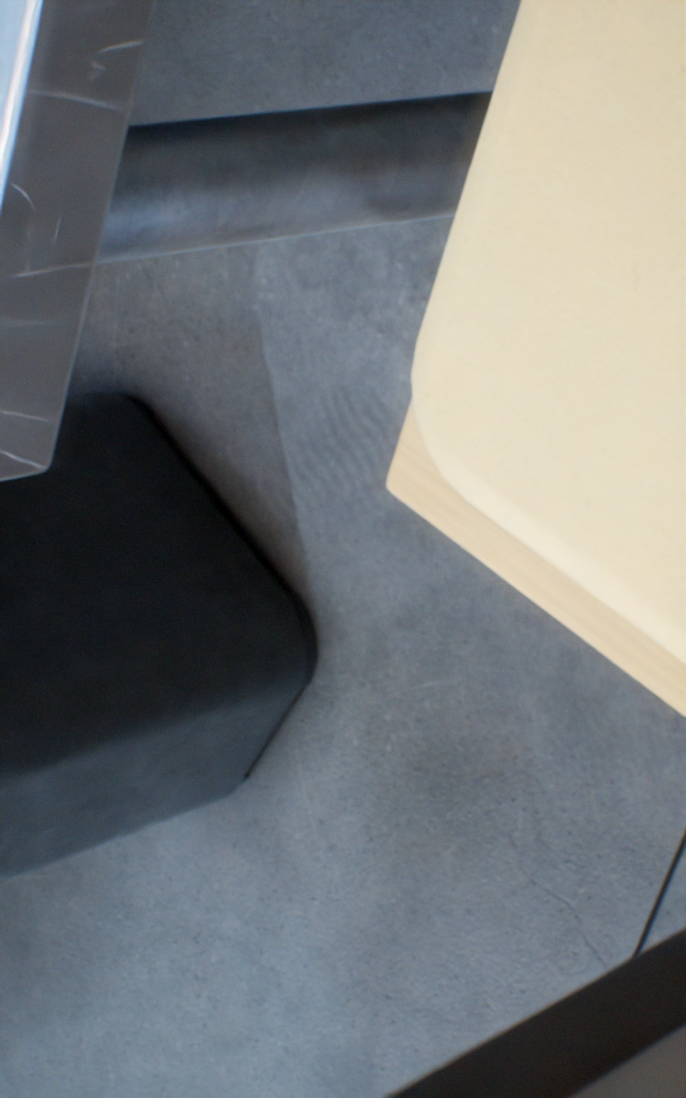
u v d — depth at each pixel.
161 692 1.968
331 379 2.007
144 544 2.045
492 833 1.978
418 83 1.877
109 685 1.936
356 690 2.059
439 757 2.004
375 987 2.115
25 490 2.034
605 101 0.430
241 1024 2.256
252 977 2.231
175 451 2.150
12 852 1.998
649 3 0.419
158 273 2.134
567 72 0.435
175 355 2.139
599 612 0.566
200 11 2.032
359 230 1.952
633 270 0.433
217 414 2.115
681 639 0.443
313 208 0.807
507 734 1.944
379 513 1.998
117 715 1.942
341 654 2.063
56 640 1.932
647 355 0.434
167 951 2.314
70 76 0.689
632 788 1.862
